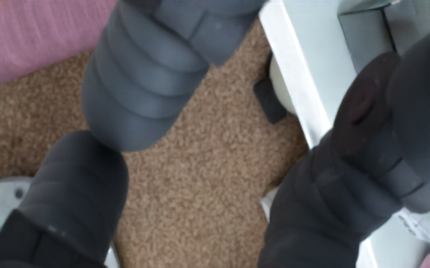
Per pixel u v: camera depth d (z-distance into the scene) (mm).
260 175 1203
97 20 672
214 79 1153
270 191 1094
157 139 75
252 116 1180
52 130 1101
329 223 75
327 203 74
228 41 59
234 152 1184
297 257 73
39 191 71
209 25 59
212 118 1164
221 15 58
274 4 408
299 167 83
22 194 1051
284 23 405
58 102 1095
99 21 674
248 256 1225
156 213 1169
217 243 1206
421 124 58
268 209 1028
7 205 1055
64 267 63
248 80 1168
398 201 71
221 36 59
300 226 75
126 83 66
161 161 1155
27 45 655
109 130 72
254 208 1211
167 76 65
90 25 672
